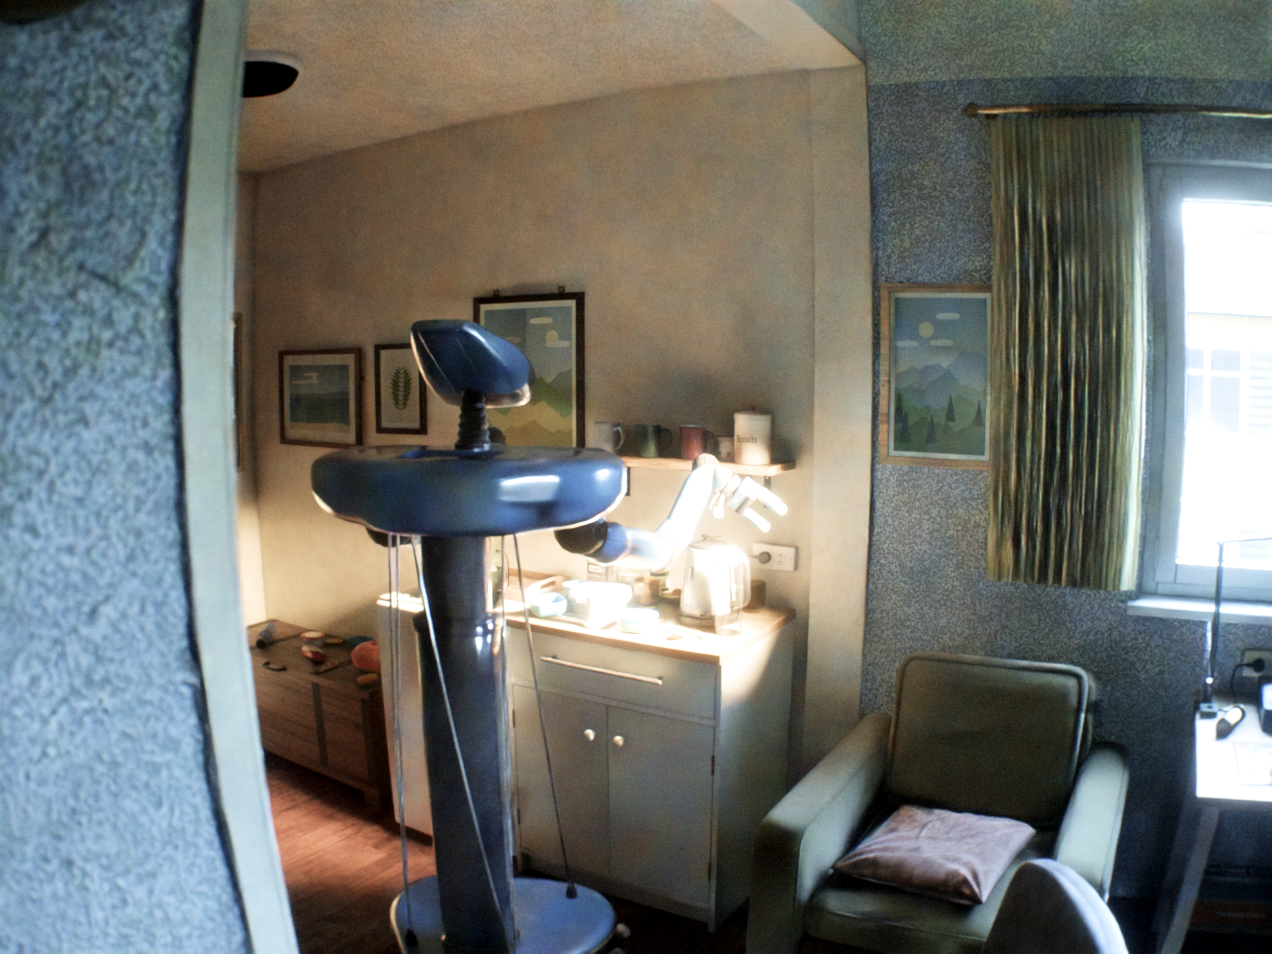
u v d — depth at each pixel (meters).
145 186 0.785
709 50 2.483
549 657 2.644
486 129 3.243
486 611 1.879
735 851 2.568
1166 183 2.183
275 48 2.258
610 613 2.656
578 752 2.663
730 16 2.193
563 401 3.169
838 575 2.720
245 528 4.056
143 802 0.809
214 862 0.882
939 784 2.284
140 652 0.815
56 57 0.674
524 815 2.799
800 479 2.777
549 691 2.692
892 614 2.665
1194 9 2.008
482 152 3.261
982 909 1.822
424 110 3.077
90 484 0.764
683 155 2.863
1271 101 1.939
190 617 0.867
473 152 3.282
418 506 1.750
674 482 2.994
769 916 1.993
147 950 0.793
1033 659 2.457
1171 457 2.262
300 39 2.212
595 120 3.011
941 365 2.521
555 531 2.028
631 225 2.982
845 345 2.643
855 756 2.331
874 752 2.381
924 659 2.379
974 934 1.756
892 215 2.549
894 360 2.589
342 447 3.733
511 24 2.241
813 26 2.209
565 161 3.085
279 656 3.526
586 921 2.121
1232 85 1.992
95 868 0.751
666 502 3.015
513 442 3.293
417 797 2.983
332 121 3.127
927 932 1.796
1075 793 2.045
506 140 3.202
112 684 0.785
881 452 2.624
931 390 2.543
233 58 0.841
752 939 2.027
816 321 2.680
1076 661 2.393
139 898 0.793
